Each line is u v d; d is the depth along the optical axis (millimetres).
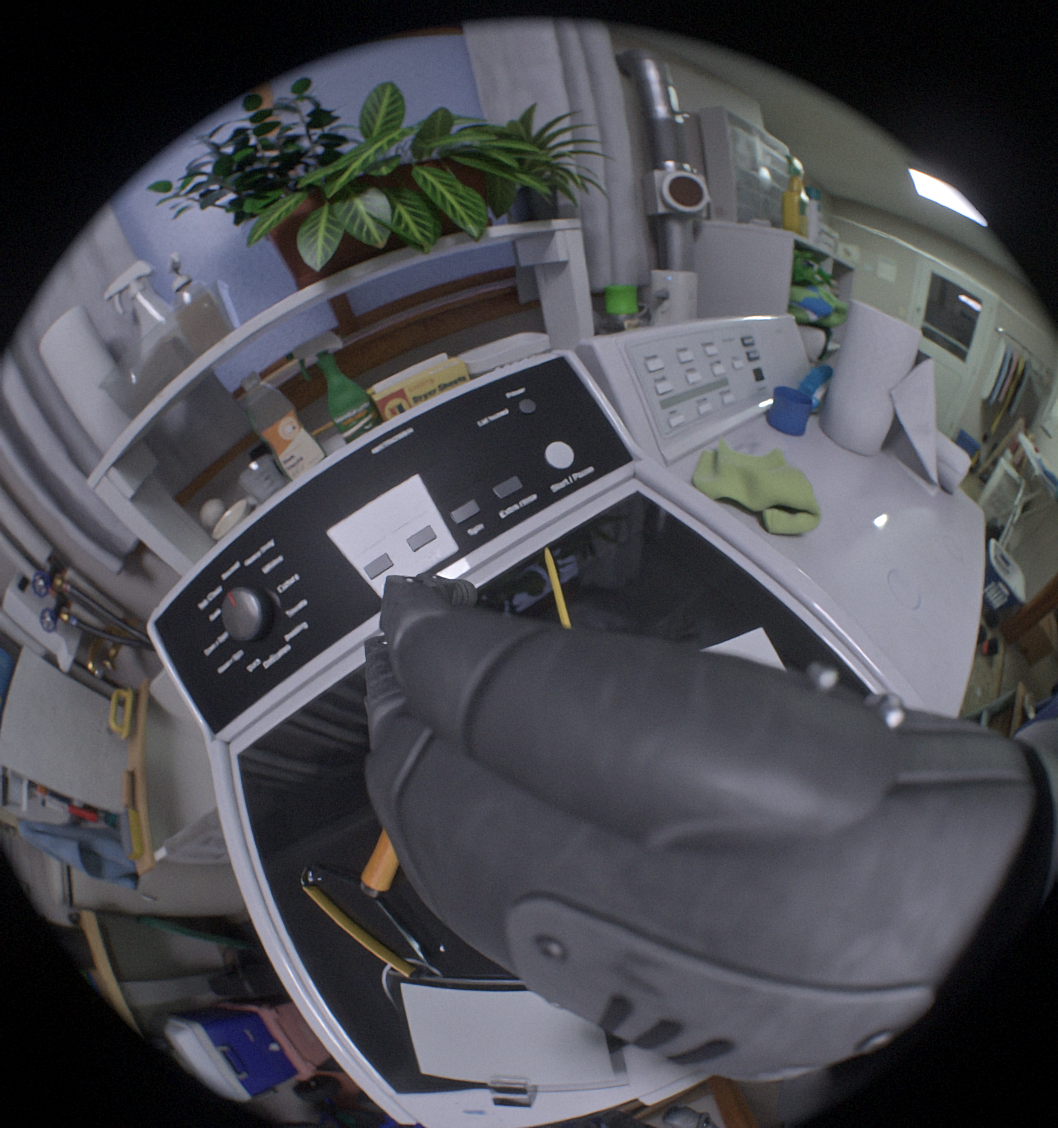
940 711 184
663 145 261
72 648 287
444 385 518
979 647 776
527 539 375
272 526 296
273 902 177
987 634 777
